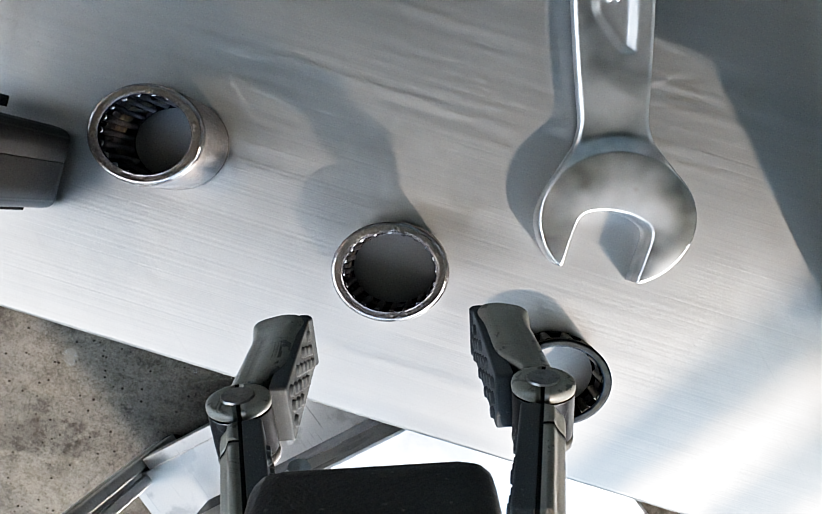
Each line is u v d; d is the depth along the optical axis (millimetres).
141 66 224
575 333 227
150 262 229
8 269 231
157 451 985
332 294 228
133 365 1115
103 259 229
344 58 222
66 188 228
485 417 230
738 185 222
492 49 221
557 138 222
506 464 409
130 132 224
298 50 223
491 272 226
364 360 230
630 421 229
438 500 62
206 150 204
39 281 231
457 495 62
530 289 226
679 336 226
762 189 222
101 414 1123
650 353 227
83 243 229
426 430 231
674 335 226
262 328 160
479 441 231
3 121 190
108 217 228
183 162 201
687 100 220
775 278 224
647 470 230
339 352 230
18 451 1132
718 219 223
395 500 62
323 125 224
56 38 224
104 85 225
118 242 228
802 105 219
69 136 223
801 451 228
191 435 977
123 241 228
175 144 225
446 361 229
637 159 207
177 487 972
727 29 218
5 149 191
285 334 157
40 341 1117
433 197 225
